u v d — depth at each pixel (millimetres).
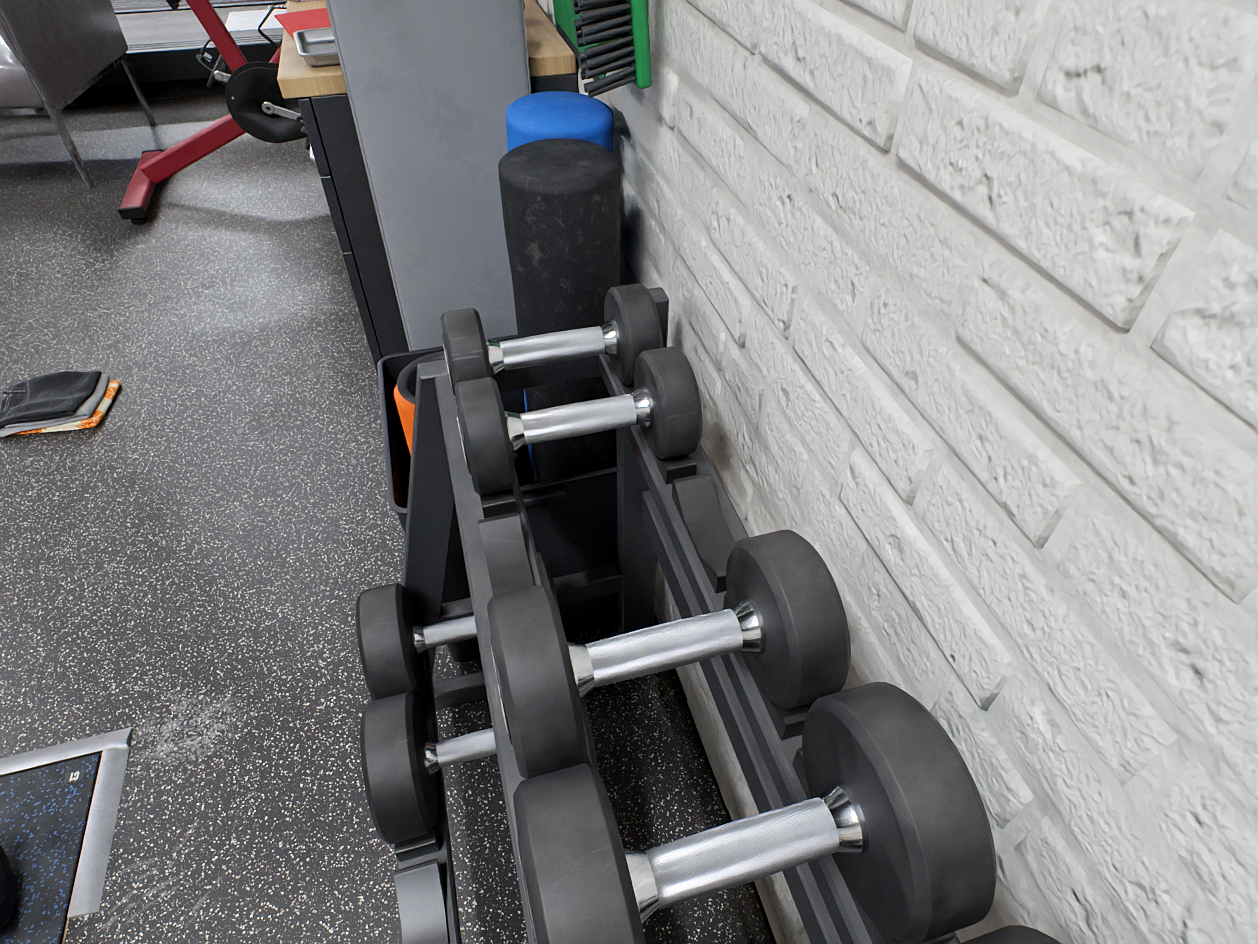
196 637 1474
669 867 412
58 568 1591
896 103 465
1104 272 341
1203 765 347
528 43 1256
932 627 534
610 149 1040
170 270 2455
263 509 1714
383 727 866
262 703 1376
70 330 2211
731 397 856
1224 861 345
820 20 524
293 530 1670
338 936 1113
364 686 1401
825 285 597
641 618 1337
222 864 1182
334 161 1230
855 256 548
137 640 1468
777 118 615
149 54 3384
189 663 1433
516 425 694
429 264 1336
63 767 1279
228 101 2662
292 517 1698
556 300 967
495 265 1372
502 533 675
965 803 391
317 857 1190
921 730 414
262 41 3485
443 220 1293
